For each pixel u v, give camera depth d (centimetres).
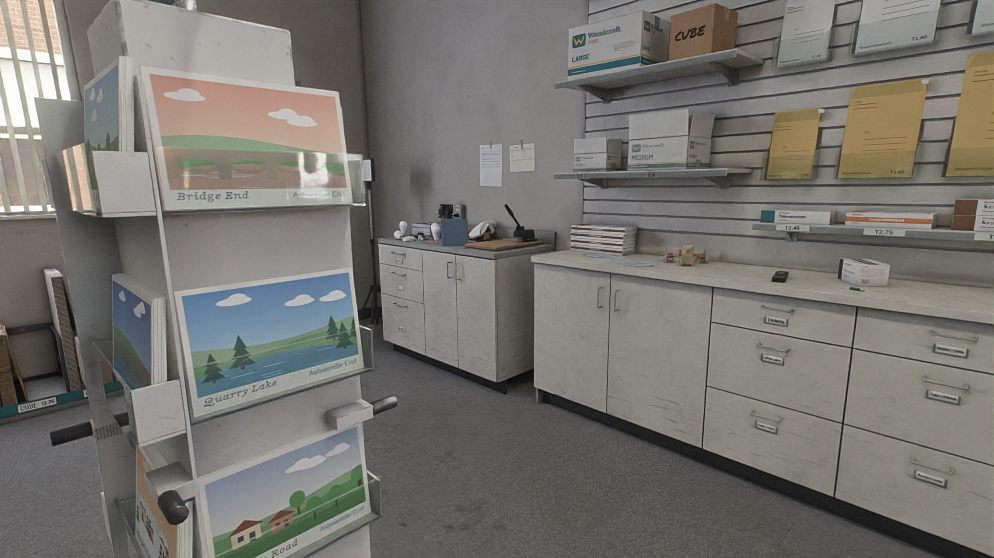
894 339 168.2
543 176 317.8
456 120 367.3
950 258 188.1
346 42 428.5
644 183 268.1
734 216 238.4
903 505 173.3
